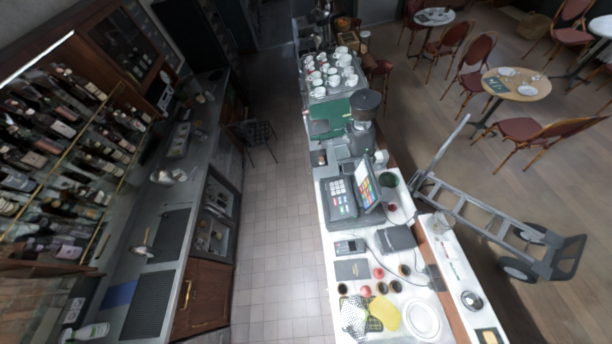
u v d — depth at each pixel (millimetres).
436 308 1070
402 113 3062
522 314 1624
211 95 2527
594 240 1802
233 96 3155
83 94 1520
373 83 3578
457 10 4419
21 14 1256
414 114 3008
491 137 2566
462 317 878
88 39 1382
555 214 1970
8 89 1140
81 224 1299
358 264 1241
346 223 1303
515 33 3654
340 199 1357
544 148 1984
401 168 2550
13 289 1035
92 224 1433
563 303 1616
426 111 2999
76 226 1189
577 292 1636
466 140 2606
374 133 1448
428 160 2545
